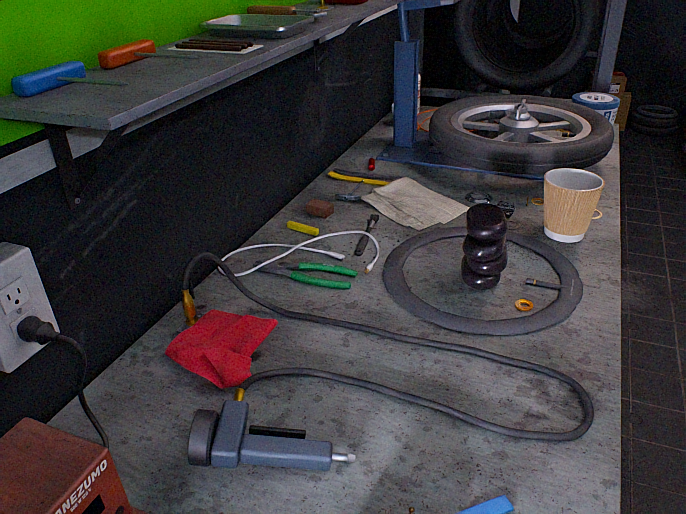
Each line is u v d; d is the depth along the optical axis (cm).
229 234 102.1
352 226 110.7
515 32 214.3
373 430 66.9
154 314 86.2
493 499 57.9
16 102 54.6
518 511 57.2
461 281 93.2
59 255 67.4
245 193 104.7
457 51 249.6
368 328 82.1
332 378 73.8
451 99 255.0
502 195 120.7
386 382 73.7
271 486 60.7
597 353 77.2
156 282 85.3
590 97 151.6
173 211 86.1
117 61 65.3
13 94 57.3
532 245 100.9
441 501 58.5
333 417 68.9
